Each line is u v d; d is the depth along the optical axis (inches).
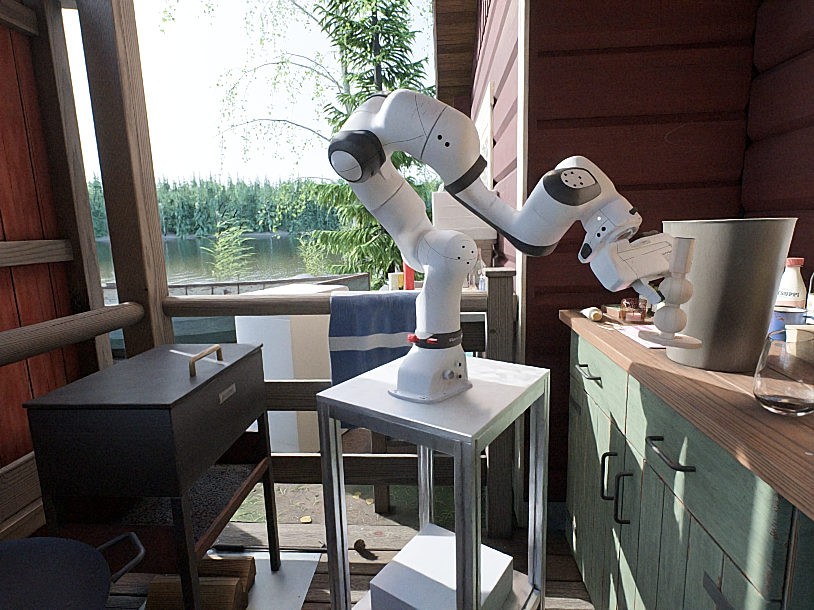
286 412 89.37
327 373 96.76
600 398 48.27
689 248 28.73
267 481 60.66
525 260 63.39
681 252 28.88
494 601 47.01
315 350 92.65
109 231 61.37
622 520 41.29
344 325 63.65
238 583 54.02
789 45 51.34
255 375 56.47
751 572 24.64
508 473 65.87
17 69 54.75
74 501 44.55
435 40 150.96
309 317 90.41
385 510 74.71
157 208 64.75
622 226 31.40
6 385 52.68
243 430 52.86
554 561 63.07
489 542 67.24
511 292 61.40
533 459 49.33
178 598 53.20
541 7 57.92
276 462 69.55
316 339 92.78
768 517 23.26
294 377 87.15
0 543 32.45
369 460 68.32
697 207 60.58
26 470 45.98
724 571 27.19
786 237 31.45
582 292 64.73
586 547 54.36
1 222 52.61
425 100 31.20
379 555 65.27
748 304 32.78
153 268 63.62
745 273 32.15
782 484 21.12
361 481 69.01
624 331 47.79
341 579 45.79
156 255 64.34
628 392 40.83
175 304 65.32
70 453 40.38
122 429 39.58
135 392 41.66
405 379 41.72
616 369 43.60
